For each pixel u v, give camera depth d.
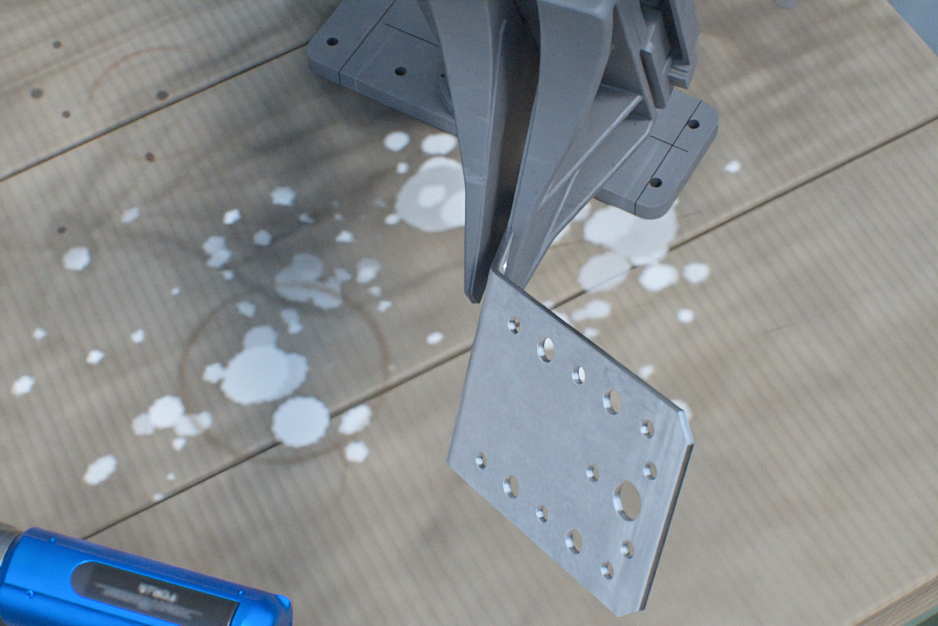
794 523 0.821
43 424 0.855
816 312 0.879
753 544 0.816
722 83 0.954
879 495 0.827
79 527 0.827
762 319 0.878
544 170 0.576
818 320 0.877
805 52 0.965
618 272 0.896
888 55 0.963
